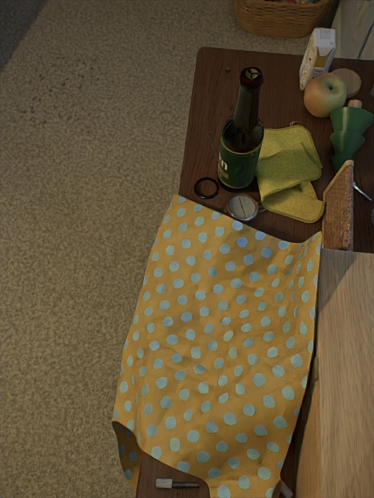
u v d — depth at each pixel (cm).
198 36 186.8
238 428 60.6
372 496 50.7
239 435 60.9
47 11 189.8
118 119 169.8
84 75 177.5
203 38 186.4
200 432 62.0
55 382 132.3
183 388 65.9
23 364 134.1
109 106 172.0
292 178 80.1
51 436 126.8
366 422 53.5
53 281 144.3
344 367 55.9
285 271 69.0
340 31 176.7
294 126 86.5
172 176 160.6
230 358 65.4
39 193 156.7
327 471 51.4
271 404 59.2
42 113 169.9
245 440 61.1
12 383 132.0
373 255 61.8
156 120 170.0
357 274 60.7
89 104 172.1
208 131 86.2
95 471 123.7
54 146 164.4
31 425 127.8
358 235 78.3
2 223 151.9
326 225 76.9
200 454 61.8
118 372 133.7
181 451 62.3
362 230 78.7
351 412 53.9
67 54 181.3
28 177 159.0
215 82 90.9
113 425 75.3
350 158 81.2
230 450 61.8
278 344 61.8
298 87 90.8
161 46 184.3
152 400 66.6
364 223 79.2
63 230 151.4
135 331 73.0
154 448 63.9
